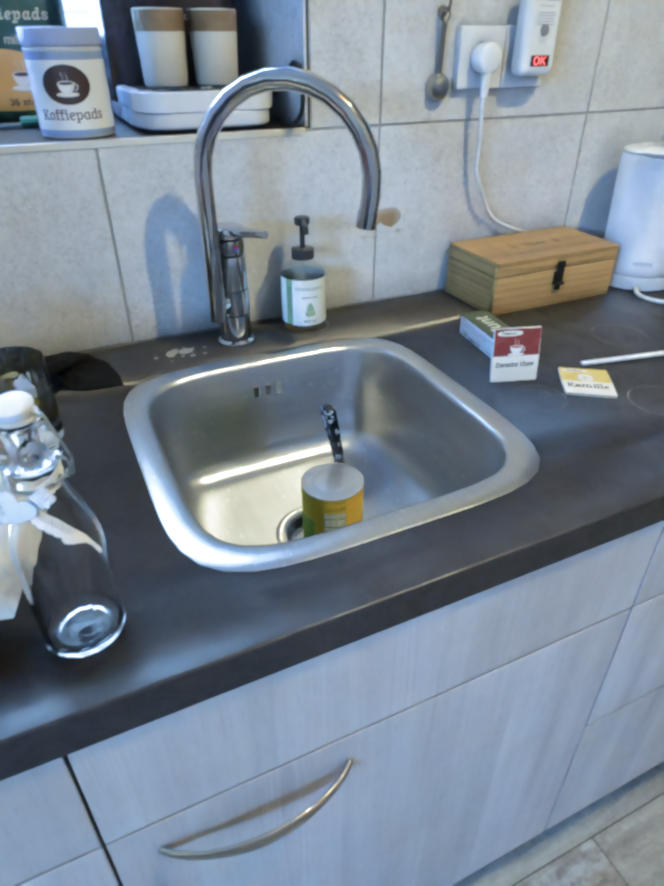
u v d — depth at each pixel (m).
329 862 0.720
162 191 0.819
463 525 0.570
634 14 0.986
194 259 0.882
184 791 0.521
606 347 0.893
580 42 0.971
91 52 0.734
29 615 0.482
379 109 0.889
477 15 0.880
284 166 0.871
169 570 0.523
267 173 0.866
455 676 0.623
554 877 1.137
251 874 0.650
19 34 0.715
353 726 0.587
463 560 0.532
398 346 0.892
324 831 0.673
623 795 1.260
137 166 0.791
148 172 0.800
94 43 0.734
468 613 0.573
